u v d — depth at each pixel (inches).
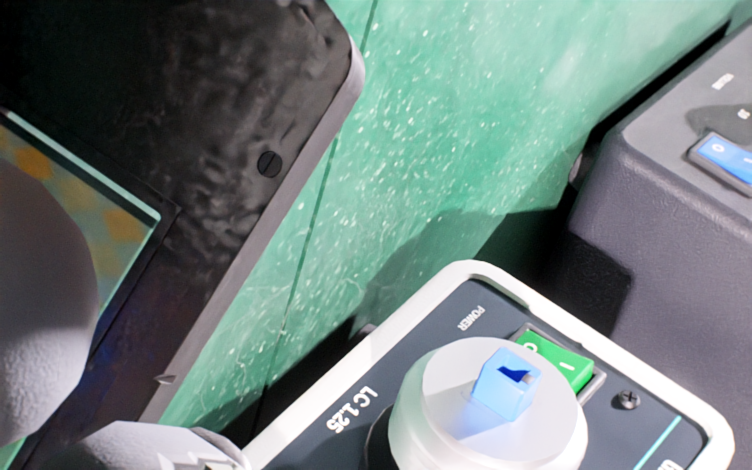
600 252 19.01
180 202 7.67
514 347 13.88
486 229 17.93
